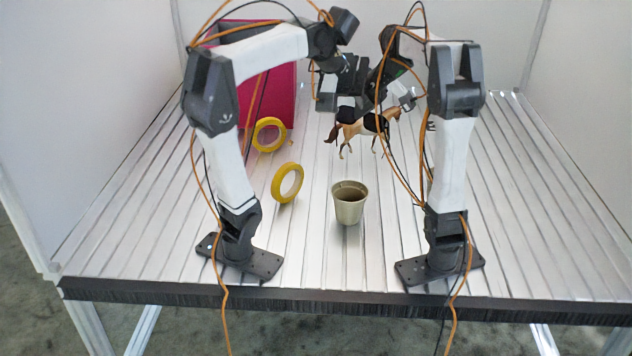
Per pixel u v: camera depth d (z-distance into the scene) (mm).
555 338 1666
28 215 879
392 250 1029
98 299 948
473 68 809
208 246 1013
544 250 1037
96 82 1145
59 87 992
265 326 1690
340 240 1053
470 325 1709
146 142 1396
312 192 1222
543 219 1128
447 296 885
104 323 1683
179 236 1070
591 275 976
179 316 1718
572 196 1209
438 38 885
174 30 1666
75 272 955
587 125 1287
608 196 1172
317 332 1673
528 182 1280
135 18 1345
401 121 1539
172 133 1444
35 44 905
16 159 866
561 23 1463
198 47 750
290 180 1245
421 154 915
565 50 1430
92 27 1113
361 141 1424
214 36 778
